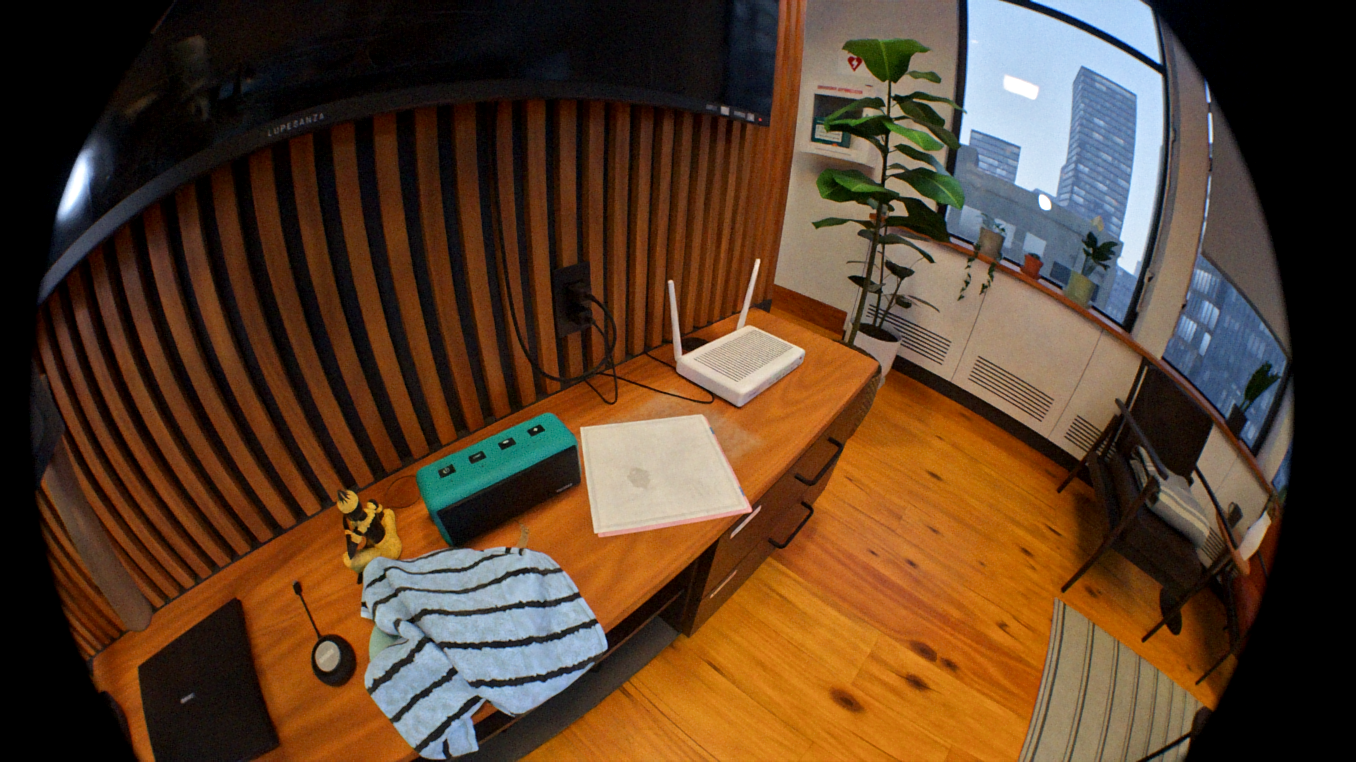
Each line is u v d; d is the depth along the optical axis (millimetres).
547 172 487
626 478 527
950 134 821
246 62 93
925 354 1758
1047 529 1028
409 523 433
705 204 744
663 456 564
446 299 457
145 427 171
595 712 680
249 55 90
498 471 414
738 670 775
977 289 1422
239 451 293
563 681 299
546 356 627
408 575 328
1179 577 352
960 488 1241
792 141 819
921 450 1419
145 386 159
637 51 361
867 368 813
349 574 355
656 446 580
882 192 948
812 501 1002
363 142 290
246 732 132
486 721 395
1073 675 529
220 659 179
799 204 2064
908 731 589
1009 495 1195
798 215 2103
